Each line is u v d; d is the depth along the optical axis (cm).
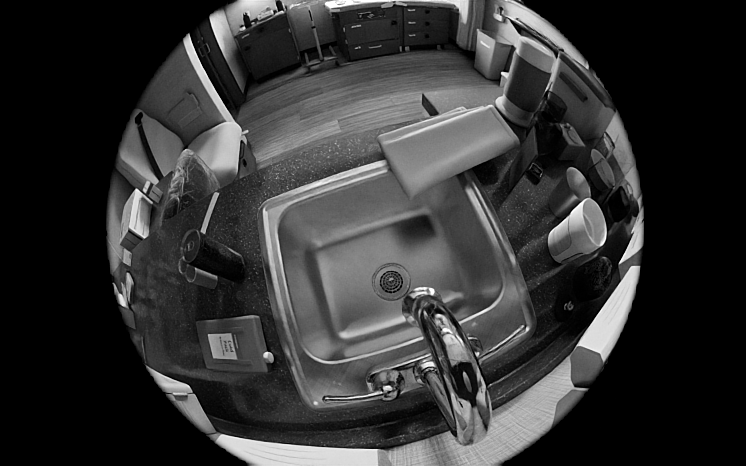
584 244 23.0
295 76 208.4
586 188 28.5
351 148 43.8
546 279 31.6
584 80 26.1
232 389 27.7
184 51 53.3
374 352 30.3
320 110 177.9
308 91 192.0
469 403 6.4
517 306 30.5
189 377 27.5
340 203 43.7
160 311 33.5
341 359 30.3
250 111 192.3
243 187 42.9
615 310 7.0
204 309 33.8
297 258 43.0
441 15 160.2
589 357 6.3
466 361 7.5
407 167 37.4
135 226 53.1
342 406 26.7
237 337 29.4
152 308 33.7
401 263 49.9
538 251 33.6
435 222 52.2
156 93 63.3
